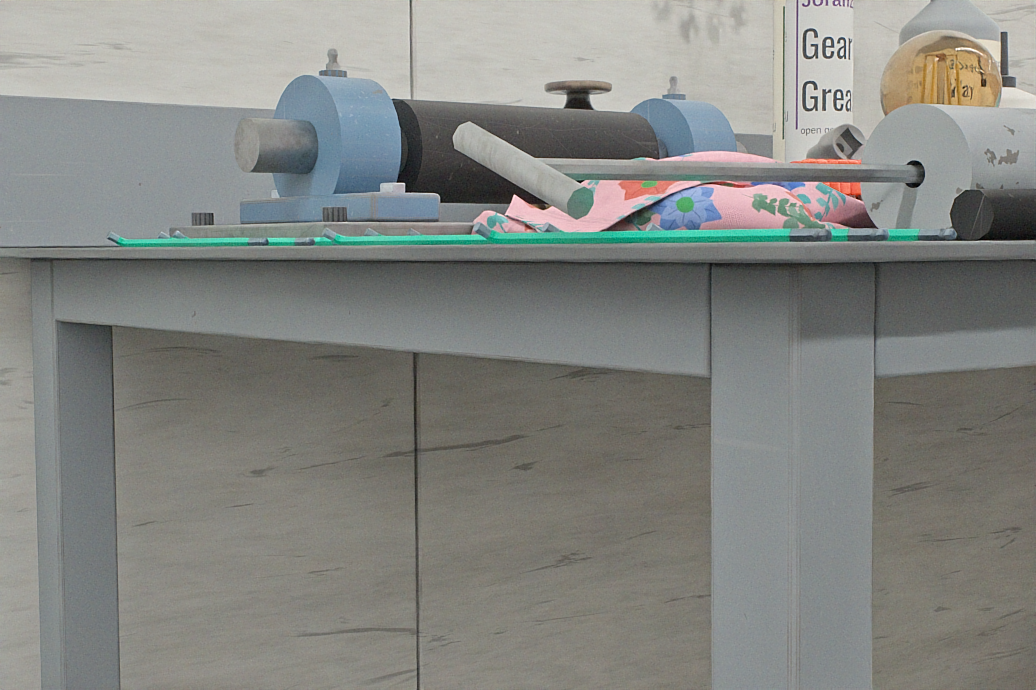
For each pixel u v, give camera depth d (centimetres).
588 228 76.6
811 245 45.8
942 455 172.5
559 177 54.3
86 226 109.0
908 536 169.7
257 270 79.8
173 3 116.6
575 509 141.9
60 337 101.8
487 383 135.4
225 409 120.7
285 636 124.8
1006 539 180.1
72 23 112.1
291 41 122.6
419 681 133.0
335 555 127.1
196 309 85.4
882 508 167.0
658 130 104.8
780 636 52.5
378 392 128.8
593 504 143.1
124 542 116.3
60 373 101.9
